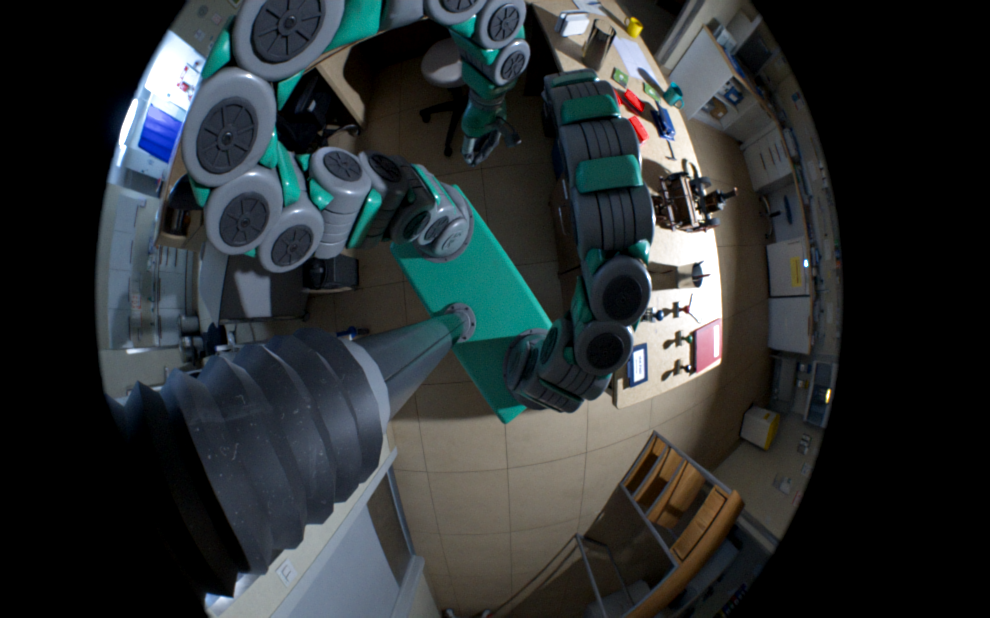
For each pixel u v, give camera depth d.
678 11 1.146
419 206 0.361
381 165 0.303
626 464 1.353
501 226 1.489
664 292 0.652
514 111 1.501
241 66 0.054
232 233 0.127
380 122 1.595
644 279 0.237
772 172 0.728
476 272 0.628
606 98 0.223
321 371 0.070
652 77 0.659
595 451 1.387
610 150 0.223
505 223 1.488
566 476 1.401
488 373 0.618
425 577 1.372
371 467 0.085
